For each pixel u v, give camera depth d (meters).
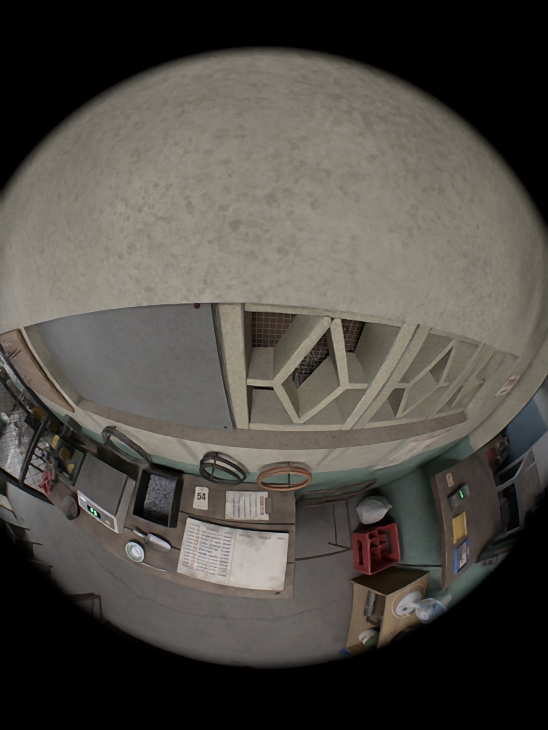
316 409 0.335
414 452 0.470
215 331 0.215
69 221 0.070
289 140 0.057
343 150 0.057
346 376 0.272
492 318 0.113
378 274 0.120
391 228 0.092
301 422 0.370
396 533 0.673
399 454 0.451
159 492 0.541
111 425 0.389
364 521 0.917
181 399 0.312
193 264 0.124
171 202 0.088
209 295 0.142
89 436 0.633
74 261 0.103
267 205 0.094
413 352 0.224
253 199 0.091
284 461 0.415
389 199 0.076
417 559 0.344
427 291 0.120
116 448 0.432
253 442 0.367
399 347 0.220
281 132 0.053
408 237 0.093
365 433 0.378
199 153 0.063
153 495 0.525
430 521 0.481
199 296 0.143
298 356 0.249
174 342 0.224
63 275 0.110
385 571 0.472
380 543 0.736
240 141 0.059
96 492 0.385
